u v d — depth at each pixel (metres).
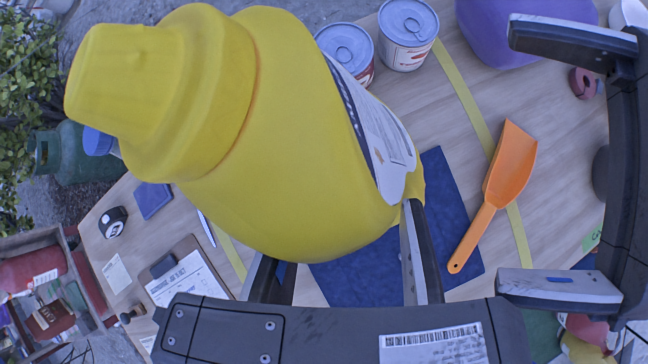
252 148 0.056
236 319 0.066
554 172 0.379
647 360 0.907
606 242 0.081
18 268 0.365
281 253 0.077
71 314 0.593
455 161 0.406
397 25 0.297
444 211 0.411
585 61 0.071
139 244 0.505
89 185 1.397
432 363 0.052
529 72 0.369
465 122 0.397
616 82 0.062
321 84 0.059
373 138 0.093
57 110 1.260
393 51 0.329
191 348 0.058
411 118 0.409
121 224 0.487
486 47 0.321
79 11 1.336
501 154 0.388
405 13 0.293
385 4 0.293
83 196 1.418
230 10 1.150
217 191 0.062
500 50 0.294
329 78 0.060
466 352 0.052
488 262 0.412
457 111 0.397
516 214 0.397
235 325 0.064
